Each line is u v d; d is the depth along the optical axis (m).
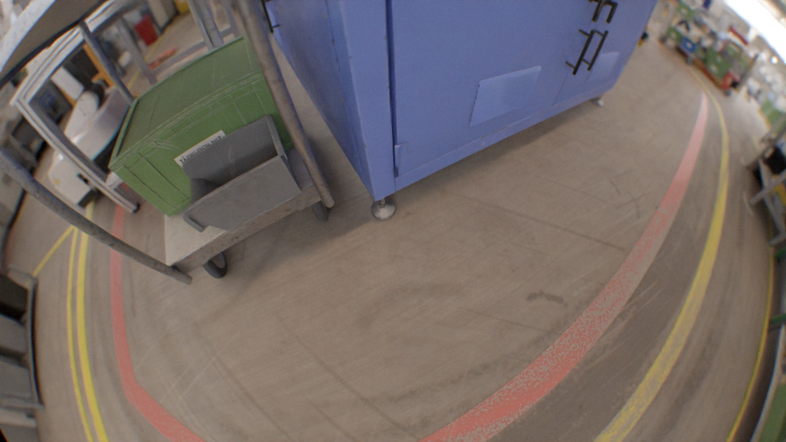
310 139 0.908
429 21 0.308
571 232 0.709
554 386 0.494
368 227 0.728
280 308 0.612
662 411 0.378
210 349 0.539
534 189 0.788
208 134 0.421
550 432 0.431
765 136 1.124
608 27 0.512
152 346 0.514
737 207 0.740
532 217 0.737
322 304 0.621
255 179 0.417
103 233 0.252
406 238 0.711
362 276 0.658
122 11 0.611
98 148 0.652
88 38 0.209
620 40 0.610
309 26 0.397
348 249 0.696
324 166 0.841
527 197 0.773
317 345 0.568
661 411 0.379
